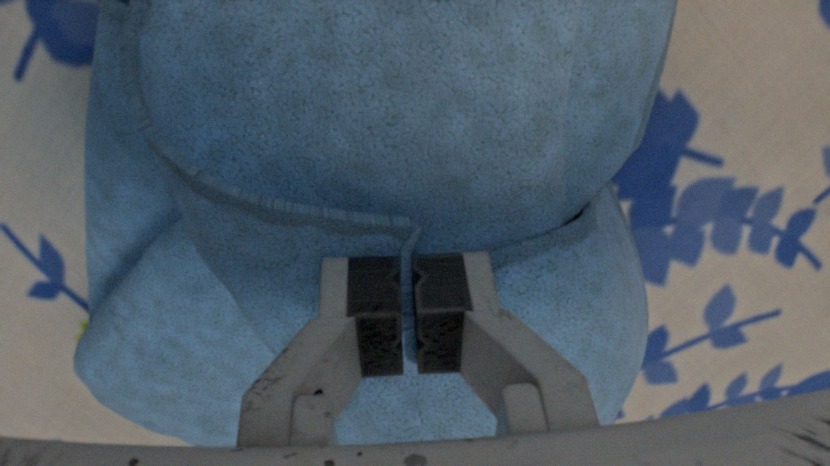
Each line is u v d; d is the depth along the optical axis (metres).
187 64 0.121
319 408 0.092
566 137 0.137
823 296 0.199
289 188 0.131
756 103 0.164
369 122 0.122
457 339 0.115
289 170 0.128
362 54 0.116
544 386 0.095
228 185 0.110
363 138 0.123
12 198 0.165
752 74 0.160
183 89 0.122
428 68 0.114
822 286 0.197
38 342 0.189
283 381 0.096
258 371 0.158
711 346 0.205
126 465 0.075
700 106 0.164
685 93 0.162
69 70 0.150
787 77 0.161
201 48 0.121
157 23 0.117
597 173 0.147
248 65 0.122
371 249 0.126
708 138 0.169
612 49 0.134
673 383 0.211
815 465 0.074
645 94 0.150
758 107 0.165
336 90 0.120
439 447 0.080
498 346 0.103
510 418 0.091
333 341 0.103
